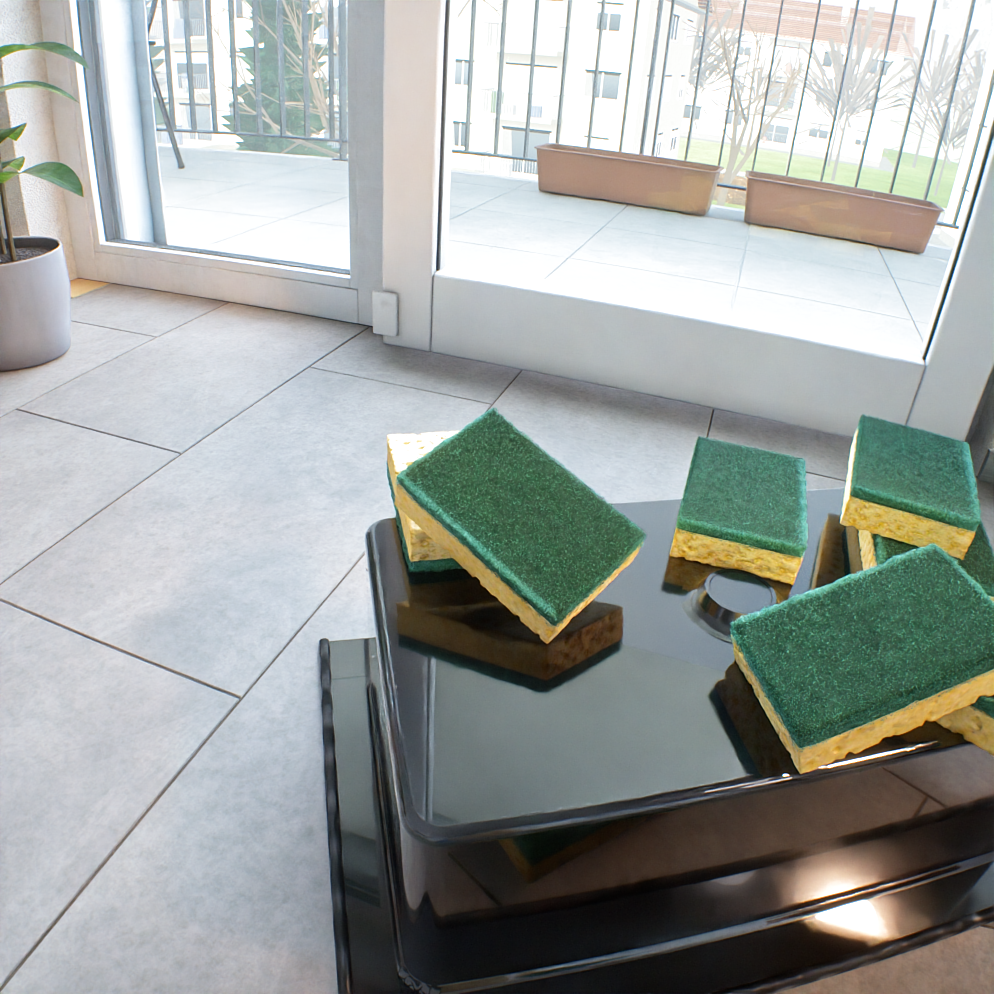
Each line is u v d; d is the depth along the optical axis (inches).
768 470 22.17
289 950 16.67
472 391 43.79
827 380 39.61
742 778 14.17
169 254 54.92
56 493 32.28
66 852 18.13
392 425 39.62
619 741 14.85
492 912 14.55
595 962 16.70
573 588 16.69
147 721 22.16
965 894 18.26
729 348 40.66
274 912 17.45
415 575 18.97
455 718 15.13
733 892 16.40
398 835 14.01
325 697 23.23
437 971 15.61
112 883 17.58
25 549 28.75
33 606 26.02
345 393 42.60
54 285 42.39
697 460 22.45
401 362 46.83
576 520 17.78
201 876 18.06
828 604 15.86
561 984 16.28
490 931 14.99
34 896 16.95
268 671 24.39
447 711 15.27
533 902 14.65
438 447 18.43
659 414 42.75
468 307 44.73
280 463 35.68
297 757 21.56
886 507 19.02
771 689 14.67
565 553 17.19
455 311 45.14
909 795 15.83
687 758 14.55
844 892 18.01
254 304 54.33
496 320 44.54
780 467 22.38
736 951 17.06
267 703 23.22
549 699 15.72
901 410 38.95
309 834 19.43
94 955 15.93
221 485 33.74
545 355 44.58
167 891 17.60
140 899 17.32
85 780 20.10
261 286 53.37
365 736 22.24
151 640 25.14
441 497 17.59
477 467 18.26
